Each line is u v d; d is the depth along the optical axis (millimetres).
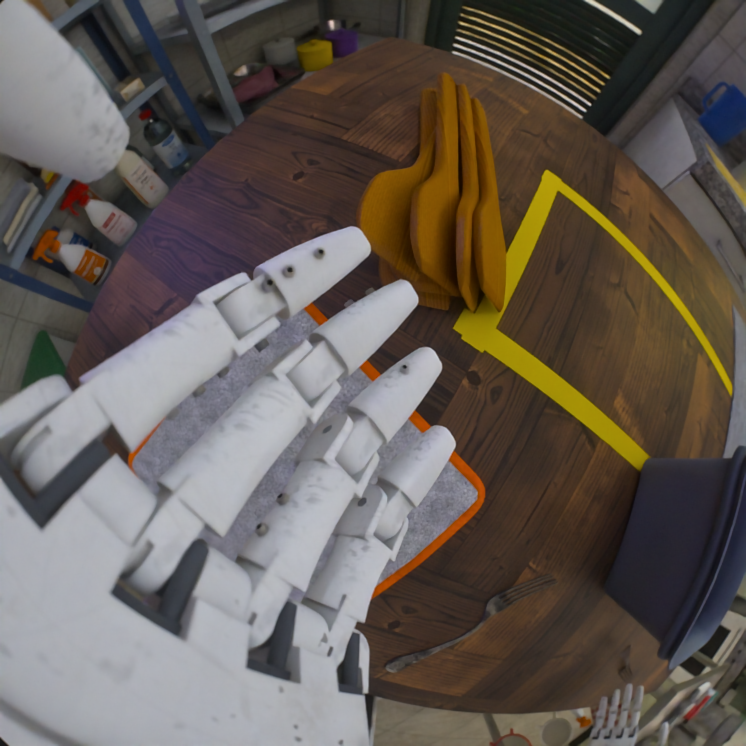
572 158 259
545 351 226
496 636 193
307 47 528
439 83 203
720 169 191
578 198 249
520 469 214
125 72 288
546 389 222
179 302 222
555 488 213
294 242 230
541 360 225
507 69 679
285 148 244
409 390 75
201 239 230
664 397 225
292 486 54
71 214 466
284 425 51
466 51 680
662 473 180
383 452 209
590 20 267
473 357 223
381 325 72
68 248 402
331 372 65
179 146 518
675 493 155
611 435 219
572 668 182
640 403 224
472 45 636
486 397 220
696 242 261
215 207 234
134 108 300
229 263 227
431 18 558
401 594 199
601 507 211
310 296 62
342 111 254
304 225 233
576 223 244
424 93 236
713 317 244
